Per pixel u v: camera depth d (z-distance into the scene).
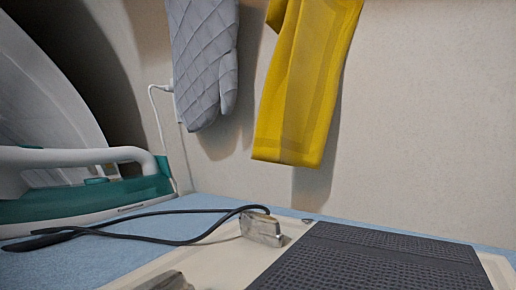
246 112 0.359
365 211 0.365
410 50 0.233
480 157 0.264
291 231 0.282
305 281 0.184
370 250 0.241
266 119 0.264
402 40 0.230
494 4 0.184
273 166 0.391
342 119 0.308
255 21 0.275
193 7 0.241
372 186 0.341
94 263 0.178
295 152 0.281
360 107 0.291
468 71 0.222
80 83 0.510
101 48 0.417
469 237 0.319
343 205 0.375
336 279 0.190
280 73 0.243
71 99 0.334
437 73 0.236
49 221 0.249
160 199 0.376
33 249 0.196
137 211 0.318
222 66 0.272
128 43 0.382
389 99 0.273
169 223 0.282
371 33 0.238
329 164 0.350
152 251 0.210
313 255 0.225
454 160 0.279
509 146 0.244
